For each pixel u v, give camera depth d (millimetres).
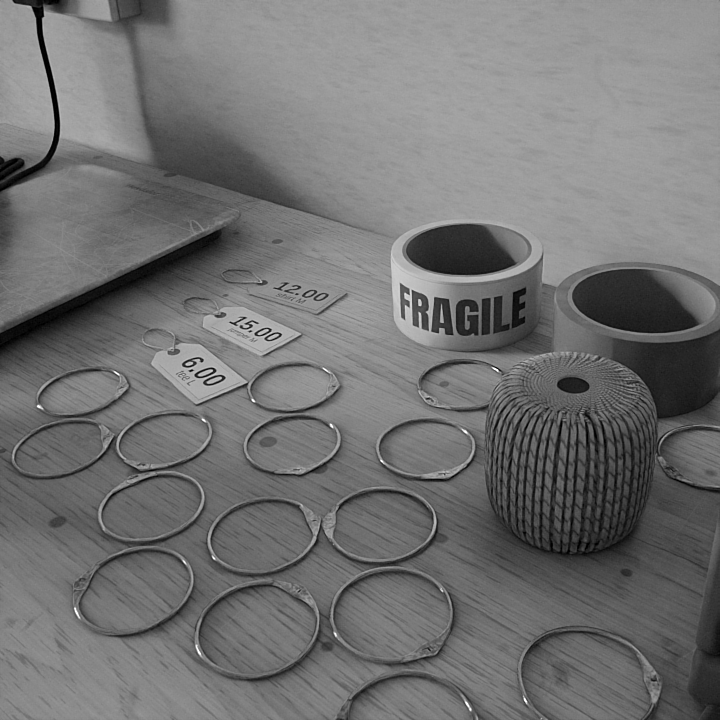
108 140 972
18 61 1026
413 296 564
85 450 502
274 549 426
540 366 415
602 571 402
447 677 359
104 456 496
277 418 514
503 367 549
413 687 356
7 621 398
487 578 403
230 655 375
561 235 639
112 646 382
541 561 410
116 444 501
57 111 920
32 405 544
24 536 444
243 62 780
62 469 488
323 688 358
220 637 383
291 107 765
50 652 381
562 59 581
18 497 470
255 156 823
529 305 568
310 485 465
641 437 383
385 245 709
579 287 536
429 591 398
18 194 785
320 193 786
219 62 801
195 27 802
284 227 750
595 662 361
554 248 648
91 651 381
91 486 475
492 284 544
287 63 746
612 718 339
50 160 934
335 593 400
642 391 396
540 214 644
